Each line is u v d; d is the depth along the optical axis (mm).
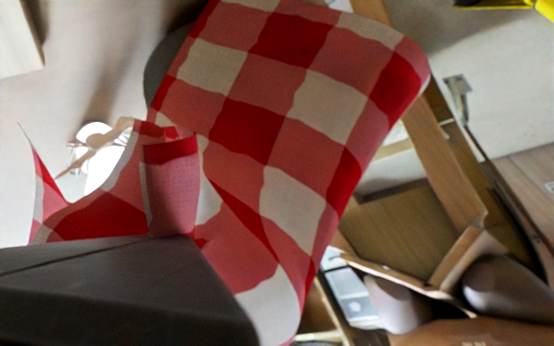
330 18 192
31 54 229
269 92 184
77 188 406
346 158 172
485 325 891
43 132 318
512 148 2200
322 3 234
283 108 179
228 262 128
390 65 183
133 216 132
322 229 162
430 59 1583
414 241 989
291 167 169
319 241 161
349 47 185
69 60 253
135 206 134
